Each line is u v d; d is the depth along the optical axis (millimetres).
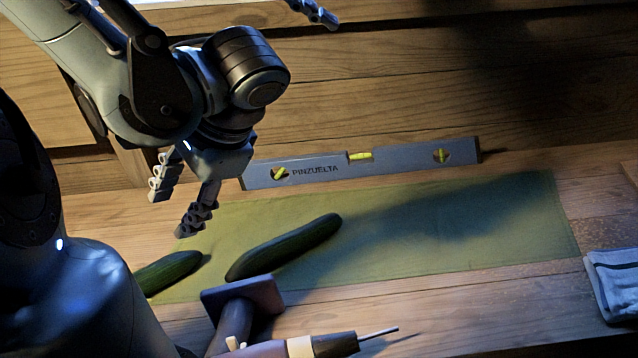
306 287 911
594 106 1304
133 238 1046
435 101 1246
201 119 662
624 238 991
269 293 838
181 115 562
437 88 1232
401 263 953
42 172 289
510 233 1013
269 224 1065
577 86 1274
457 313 851
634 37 1235
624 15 1208
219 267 963
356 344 755
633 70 1273
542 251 966
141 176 1193
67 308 310
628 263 911
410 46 1179
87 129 1119
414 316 849
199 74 586
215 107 610
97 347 310
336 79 1196
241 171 728
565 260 946
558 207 1077
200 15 1055
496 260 950
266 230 1049
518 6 1126
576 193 1119
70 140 1125
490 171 1204
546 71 1246
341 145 1267
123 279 337
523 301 867
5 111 273
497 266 937
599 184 1144
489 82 1241
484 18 1172
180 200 1152
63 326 300
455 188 1148
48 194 307
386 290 900
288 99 1199
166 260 917
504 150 1328
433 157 1215
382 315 853
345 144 1267
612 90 1290
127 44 517
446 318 843
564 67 1247
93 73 523
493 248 978
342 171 1188
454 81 1229
